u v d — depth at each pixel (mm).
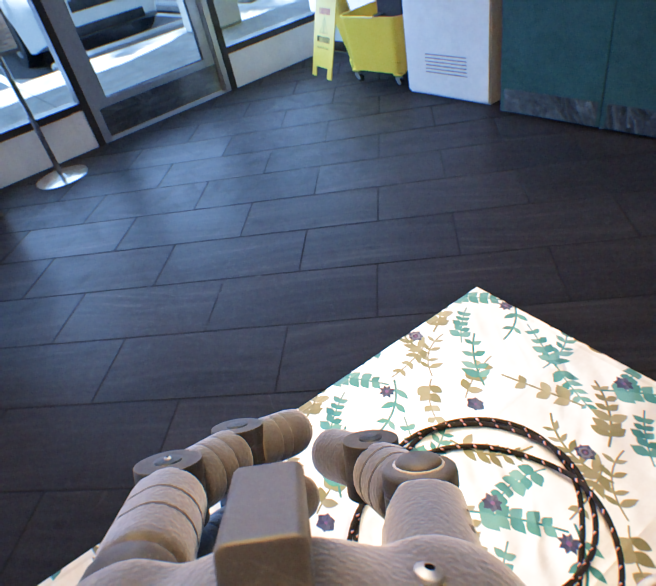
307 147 2997
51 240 2680
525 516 418
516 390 512
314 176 2697
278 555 79
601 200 2074
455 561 107
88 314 2112
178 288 2138
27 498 1472
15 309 2240
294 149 3009
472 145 2645
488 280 1829
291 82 3995
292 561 79
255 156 3033
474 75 2950
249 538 79
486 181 2347
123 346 1914
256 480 101
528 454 453
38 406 1752
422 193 2368
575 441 459
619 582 363
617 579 372
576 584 371
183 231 2500
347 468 226
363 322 1779
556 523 409
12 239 2771
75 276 2360
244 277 2116
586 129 2552
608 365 515
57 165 3271
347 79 3807
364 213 2326
